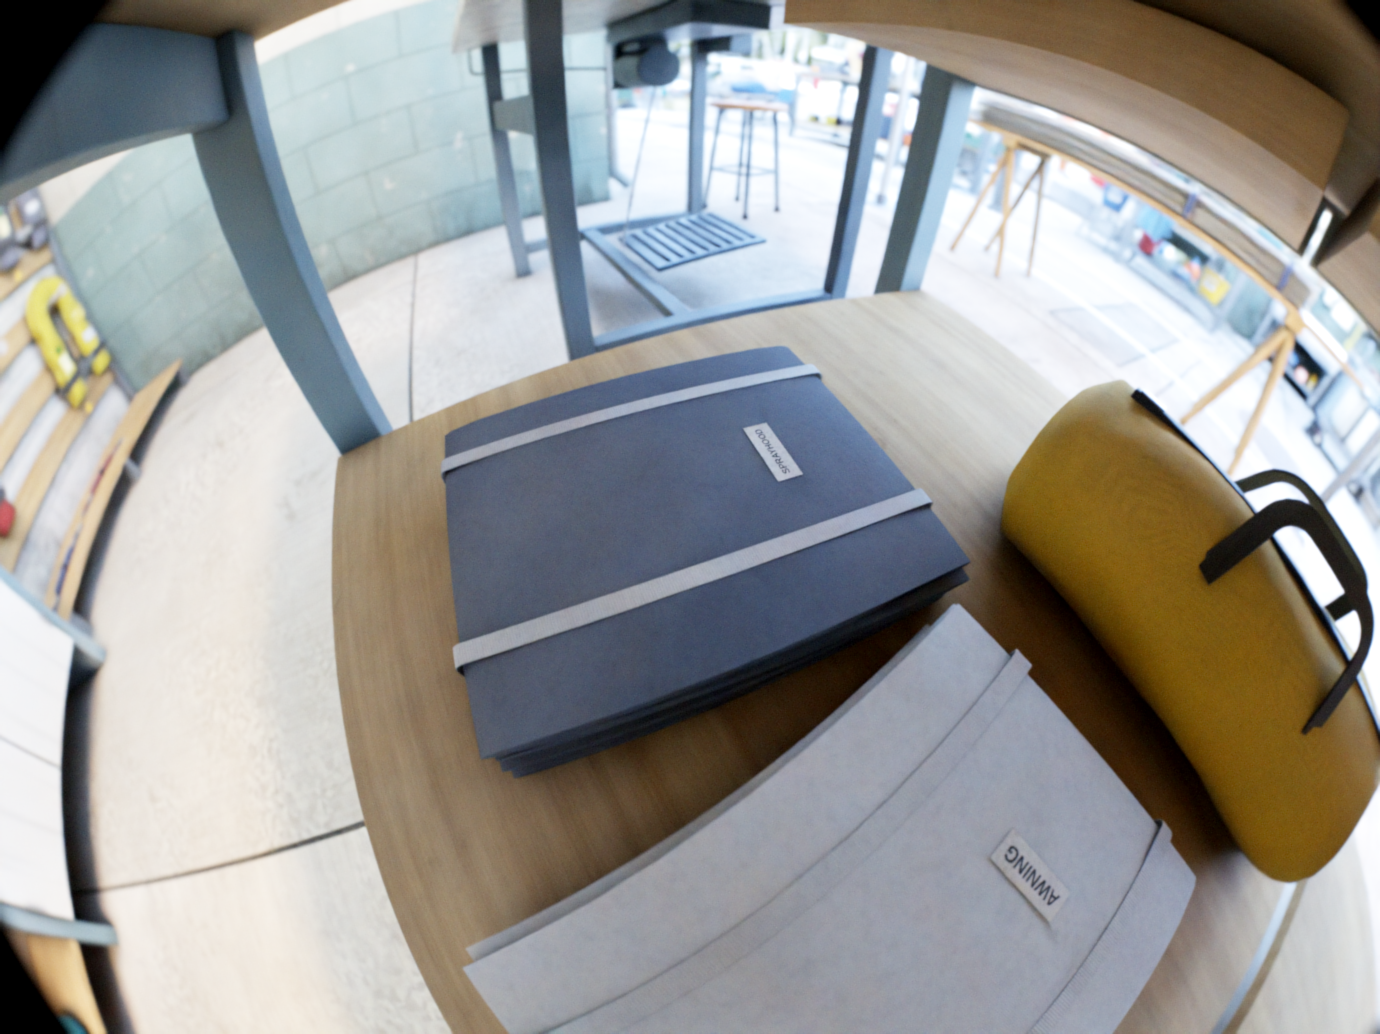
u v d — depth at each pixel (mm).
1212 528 240
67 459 445
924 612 399
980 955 164
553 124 451
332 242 1202
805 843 209
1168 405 1136
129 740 329
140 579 530
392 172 1149
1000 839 205
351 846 386
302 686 497
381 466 472
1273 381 672
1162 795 280
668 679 284
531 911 241
